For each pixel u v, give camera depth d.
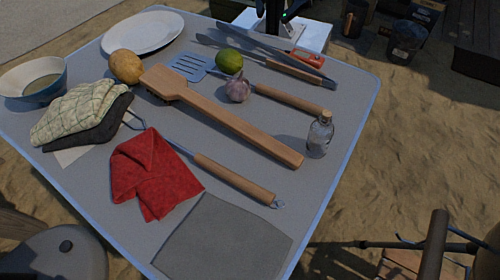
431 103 1.475
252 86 0.519
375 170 1.192
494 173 1.175
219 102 0.506
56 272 0.790
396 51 1.614
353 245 0.984
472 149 1.266
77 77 0.565
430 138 1.309
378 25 2.033
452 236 0.989
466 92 1.549
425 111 1.431
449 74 1.660
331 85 0.521
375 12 2.175
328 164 0.423
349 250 0.972
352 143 0.448
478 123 1.382
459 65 1.709
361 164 1.215
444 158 1.230
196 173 0.412
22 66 0.501
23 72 0.503
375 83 0.546
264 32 1.016
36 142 0.417
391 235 1.003
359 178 1.167
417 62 1.730
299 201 0.385
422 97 1.504
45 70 0.525
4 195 1.087
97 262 0.851
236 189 0.397
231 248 0.340
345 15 1.697
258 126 0.470
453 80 1.621
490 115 1.429
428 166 1.201
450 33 2.002
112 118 0.443
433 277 0.271
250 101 0.507
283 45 0.625
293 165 0.404
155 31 0.660
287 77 0.551
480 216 1.040
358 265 0.937
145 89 0.532
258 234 0.350
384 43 1.862
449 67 1.711
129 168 0.387
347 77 0.555
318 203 0.383
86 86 0.479
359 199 1.104
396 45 1.591
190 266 0.324
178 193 0.378
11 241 0.962
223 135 0.458
